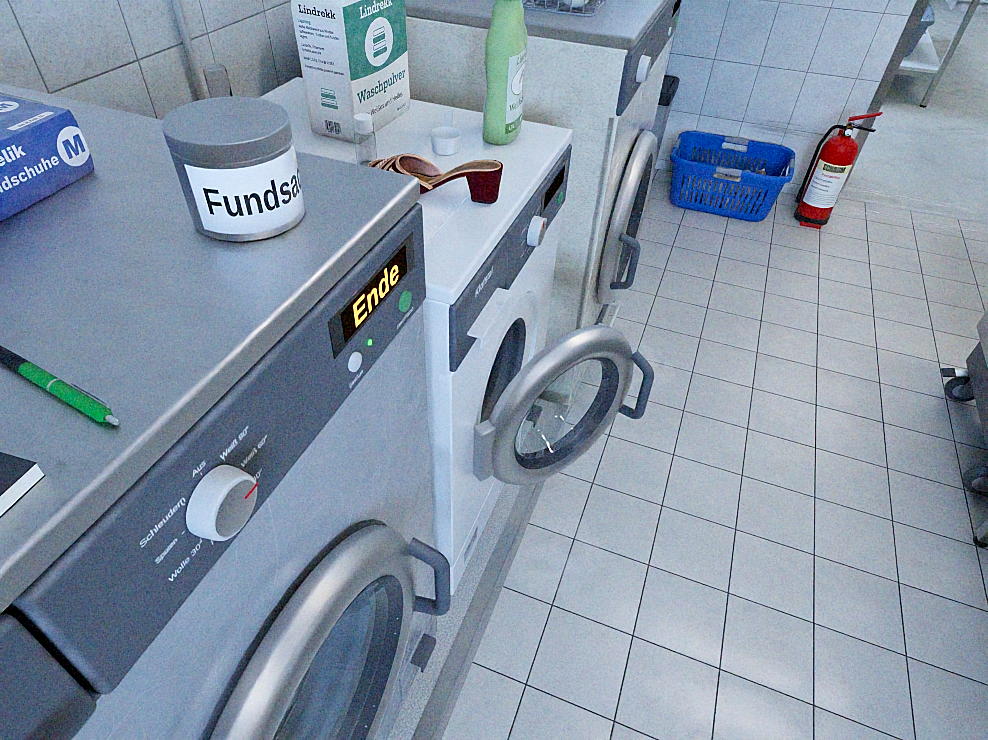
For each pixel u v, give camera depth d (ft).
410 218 2.217
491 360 4.001
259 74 5.207
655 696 4.783
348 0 3.448
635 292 8.541
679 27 9.812
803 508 6.075
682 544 5.735
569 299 5.775
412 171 3.609
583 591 5.368
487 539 5.131
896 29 8.925
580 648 5.019
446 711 4.384
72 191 2.042
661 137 10.298
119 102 4.113
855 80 9.449
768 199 9.659
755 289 8.687
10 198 1.900
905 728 4.705
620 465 6.368
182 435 1.433
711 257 9.238
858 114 9.695
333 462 2.208
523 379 3.793
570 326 5.964
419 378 2.783
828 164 9.364
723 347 7.767
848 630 5.219
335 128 3.905
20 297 1.642
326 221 1.973
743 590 5.434
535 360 3.813
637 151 5.675
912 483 6.347
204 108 1.829
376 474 2.615
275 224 1.874
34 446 1.295
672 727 4.634
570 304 5.805
